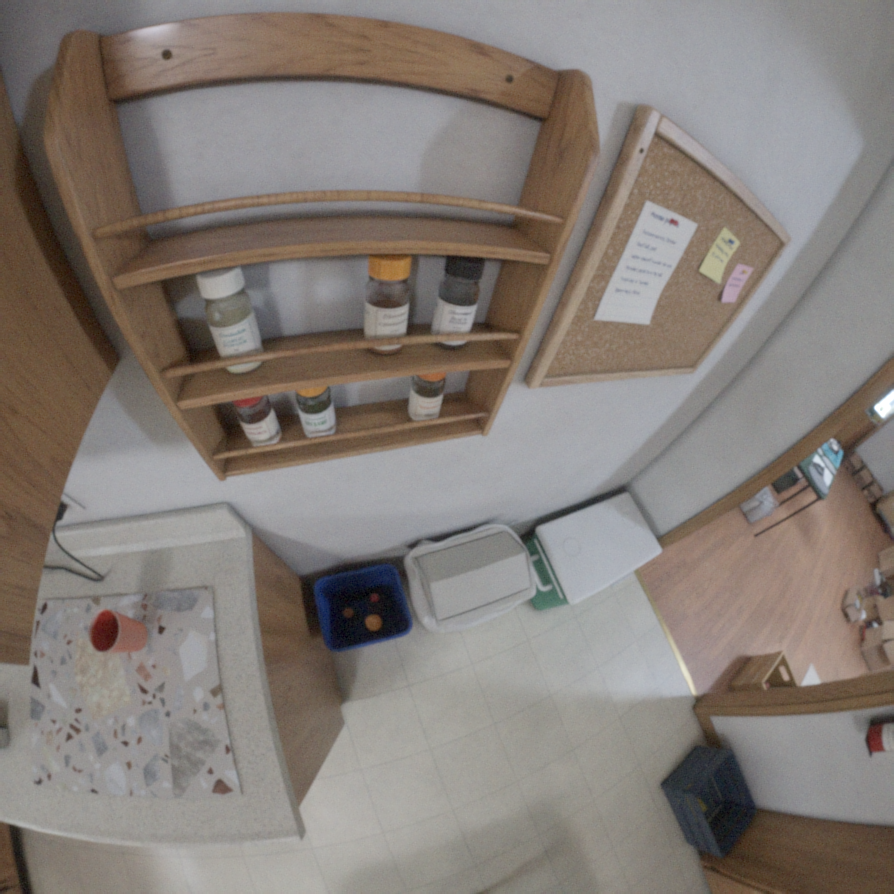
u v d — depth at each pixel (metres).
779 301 0.594
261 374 0.274
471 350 0.347
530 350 0.467
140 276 0.146
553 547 1.226
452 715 1.046
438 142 0.207
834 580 1.639
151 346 0.195
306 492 0.583
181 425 0.253
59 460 0.148
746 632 1.349
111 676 0.320
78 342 0.175
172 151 0.138
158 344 0.206
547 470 0.915
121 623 0.329
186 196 0.170
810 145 0.215
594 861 0.590
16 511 0.101
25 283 0.108
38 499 0.122
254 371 0.275
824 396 0.616
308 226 0.208
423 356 0.326
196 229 0.194
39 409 0.131
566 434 0.757
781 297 0.580
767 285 0.514
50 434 0.141
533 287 0.285
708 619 1.412
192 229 0.192
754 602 1.492
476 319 0.388
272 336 0.310
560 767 0.910
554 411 0.643
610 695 1.136
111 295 0.141
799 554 1.801
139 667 0.353
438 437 0.427
